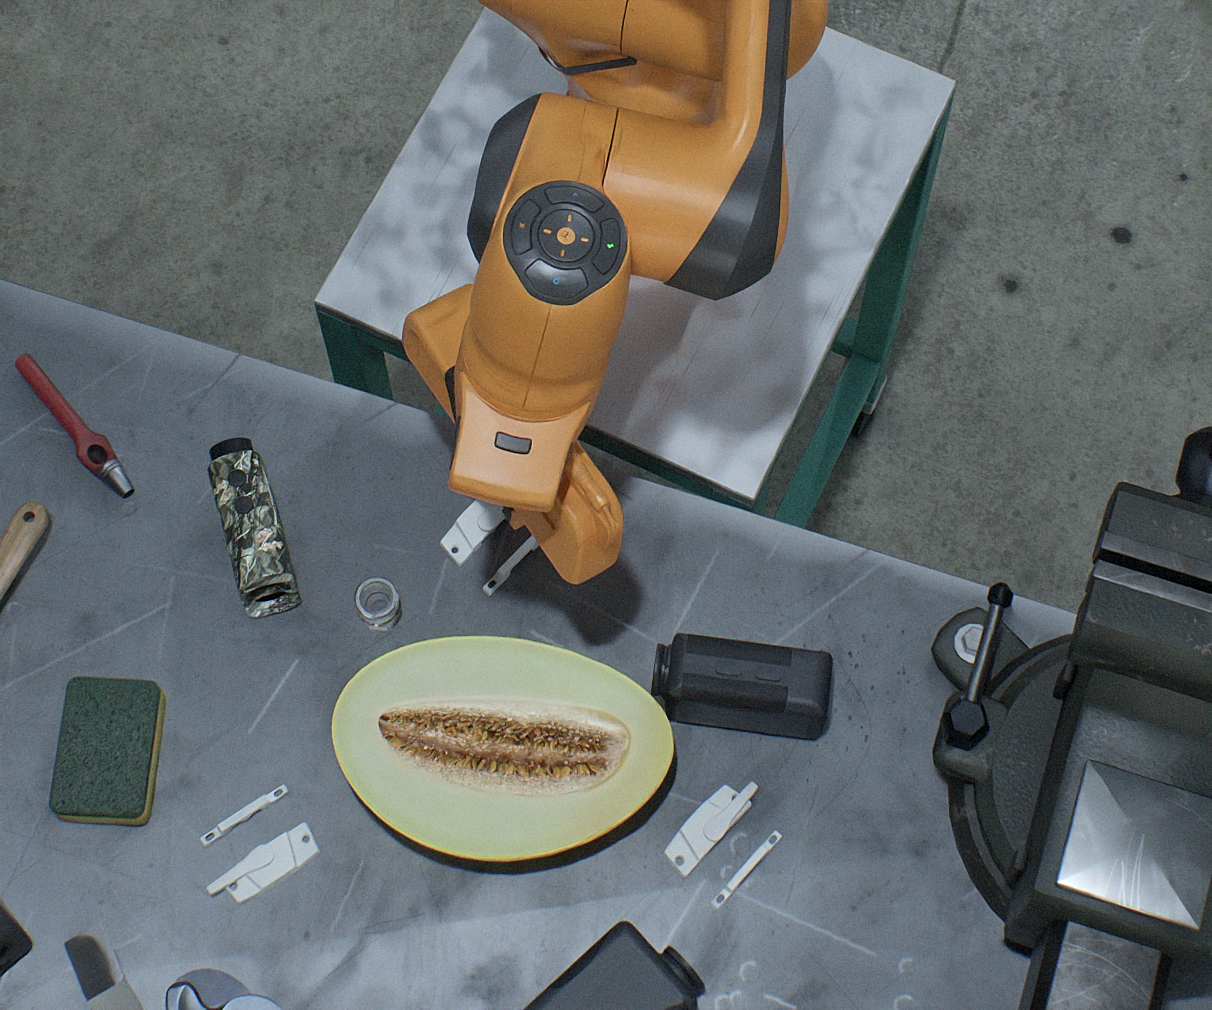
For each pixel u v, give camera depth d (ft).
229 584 6.216
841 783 6.011
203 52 10.020
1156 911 5.286
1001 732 5.882
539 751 5.809
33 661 6.134
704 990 5.810
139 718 5.968
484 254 4.895
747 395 6.760
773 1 5.047
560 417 5.110
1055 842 5.373
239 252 9.653
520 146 5.029
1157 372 9.448
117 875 5.919
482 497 5.087
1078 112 9.910
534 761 5.823
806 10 5.871
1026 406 9.390
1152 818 5.368
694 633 6.165
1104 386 9.424
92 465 6.293
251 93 9.943
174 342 6.488
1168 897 5.299
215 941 5.855
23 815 5.977
